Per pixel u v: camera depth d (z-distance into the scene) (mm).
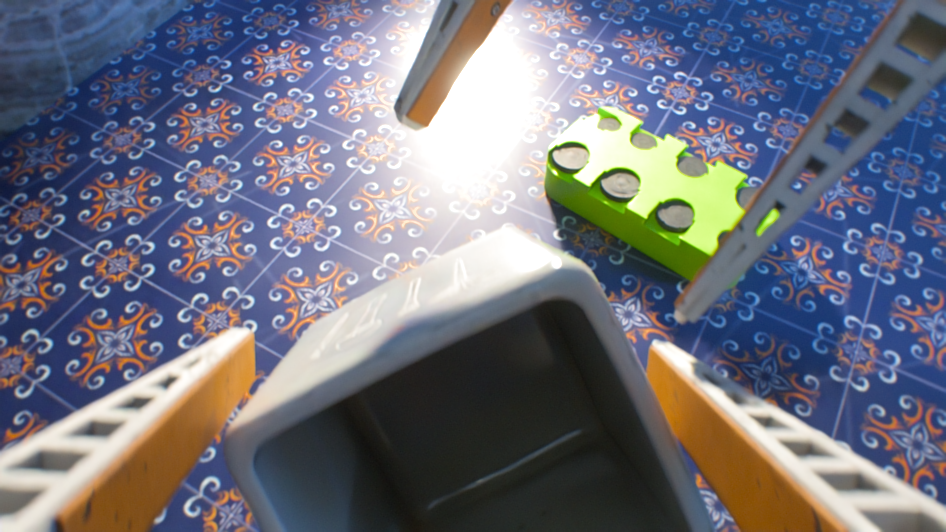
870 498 89
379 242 409
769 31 533
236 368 144
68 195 432
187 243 409
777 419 117
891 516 87
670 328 374
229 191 433
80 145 458
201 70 504
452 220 419
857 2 558
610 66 507
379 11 547
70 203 428
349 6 551
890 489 92
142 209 425
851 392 352
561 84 494
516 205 426
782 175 137
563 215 422
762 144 459
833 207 426
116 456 93
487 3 166
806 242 410
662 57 513
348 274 395
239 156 452
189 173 443
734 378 357
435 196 431
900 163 449
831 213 423
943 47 133
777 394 351
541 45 521
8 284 391
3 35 433
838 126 145
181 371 127
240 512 316
